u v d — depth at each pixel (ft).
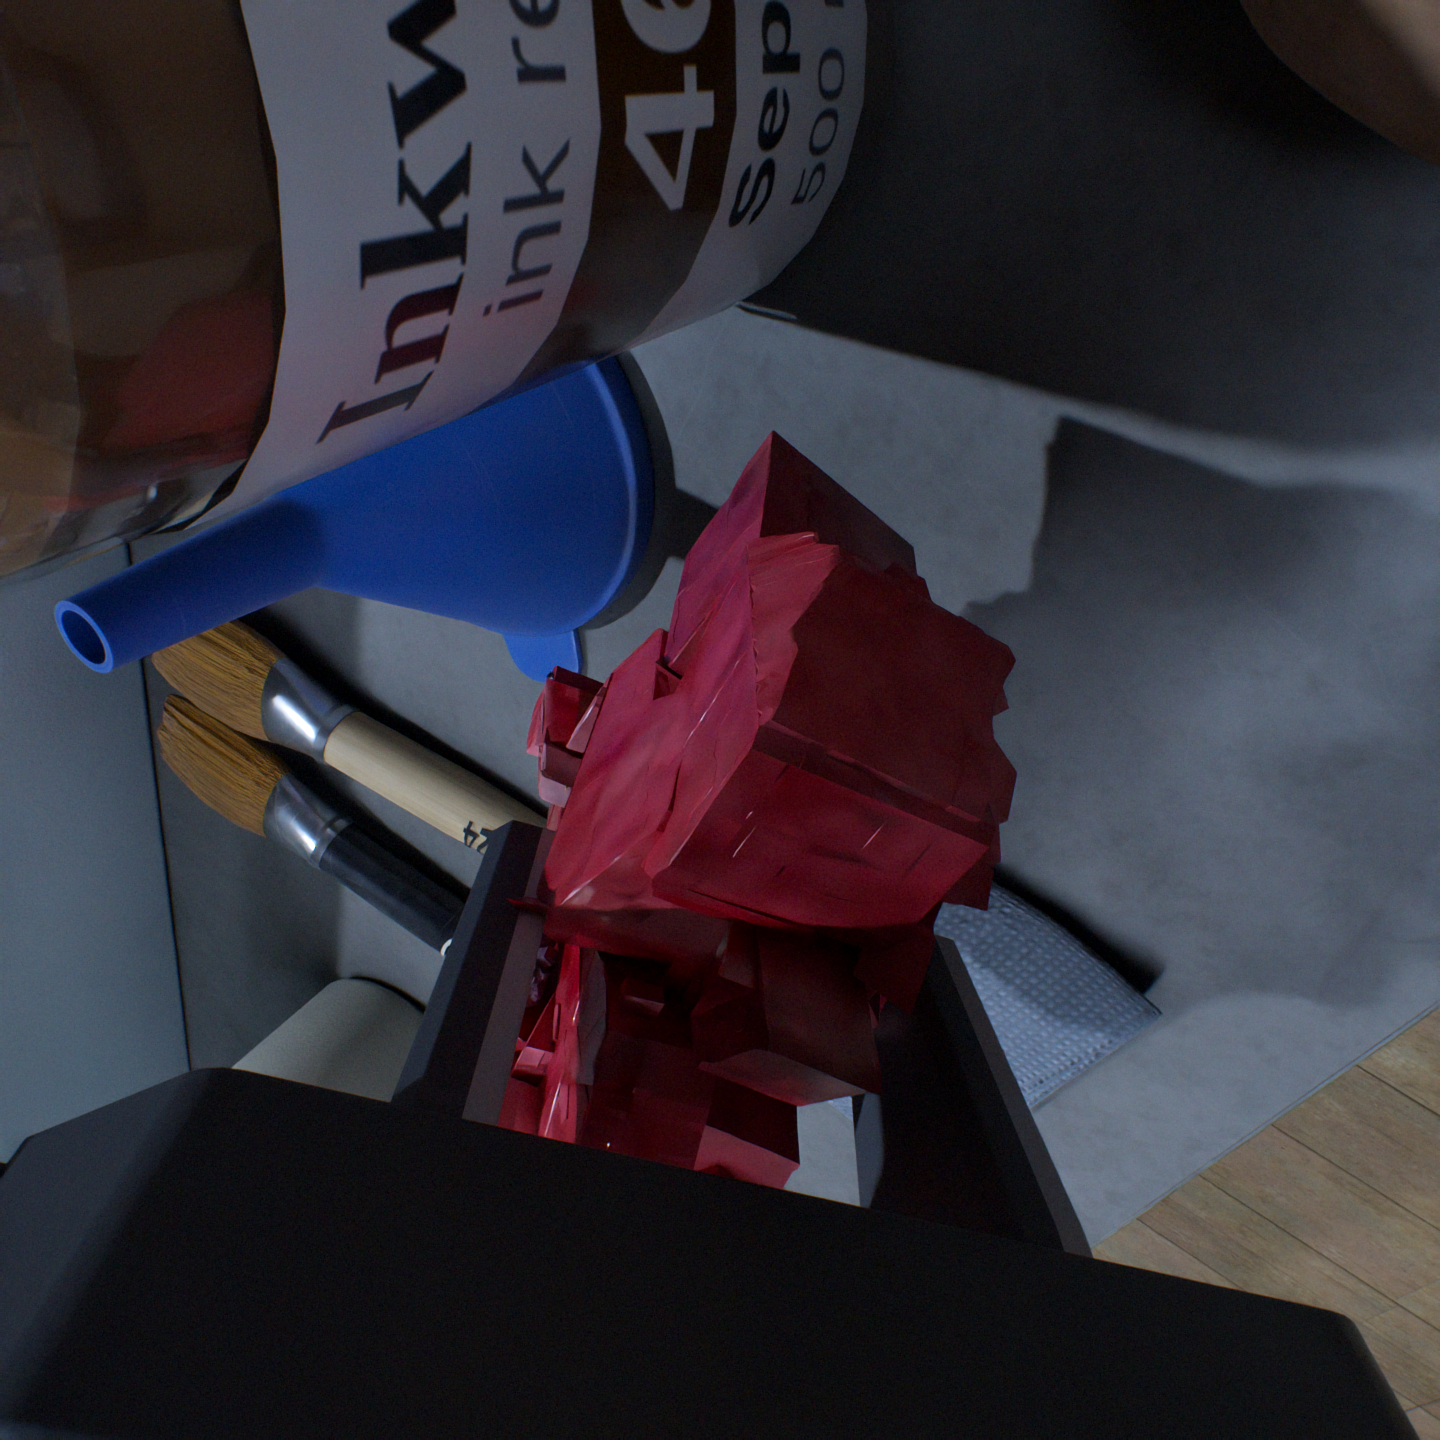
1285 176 0.438
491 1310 0.193
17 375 0.208
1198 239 0.464
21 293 0.194
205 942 1.417
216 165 0.197
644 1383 0.191
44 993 1.261
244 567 0.539
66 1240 0.186
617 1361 0.192
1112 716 0.601
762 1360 0.202
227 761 1.007
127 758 1.164
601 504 0.651
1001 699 0.394
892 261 0.533
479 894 0.373
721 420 0.627
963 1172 0.331
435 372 0.290
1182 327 0.485
